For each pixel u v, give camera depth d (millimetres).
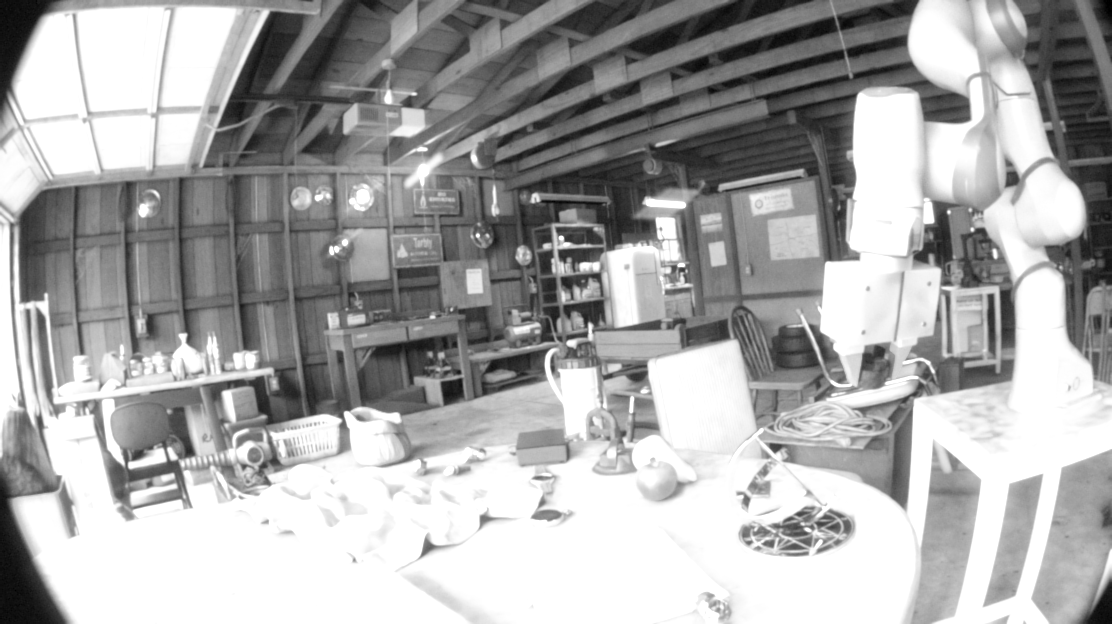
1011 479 551
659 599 480
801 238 5827
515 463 1028
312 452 3705
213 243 4479
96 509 1191
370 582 508
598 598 505
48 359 3087
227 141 4402
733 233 6442
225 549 610
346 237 5424
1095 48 1272
